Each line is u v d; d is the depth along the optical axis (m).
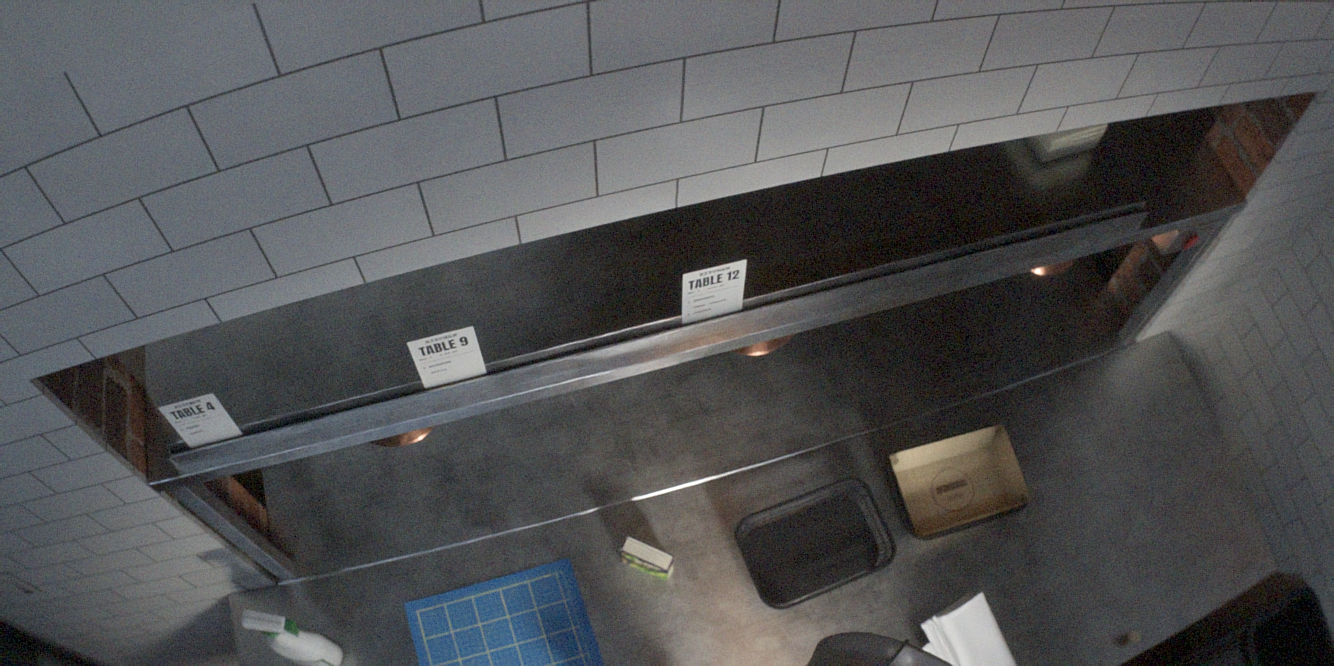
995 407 1.667
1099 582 1.488
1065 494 1.577
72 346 0.762
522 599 1.476
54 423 0.858
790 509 1.543
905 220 1.259
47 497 0.988
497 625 1.452
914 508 1.562
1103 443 1.629
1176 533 1.530
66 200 0.610
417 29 0.607
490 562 1.510
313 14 0.563
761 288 1.198
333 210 0.739
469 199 0.785
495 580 1.491
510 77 0.676
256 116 0.621
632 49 0.689
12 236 0.614
